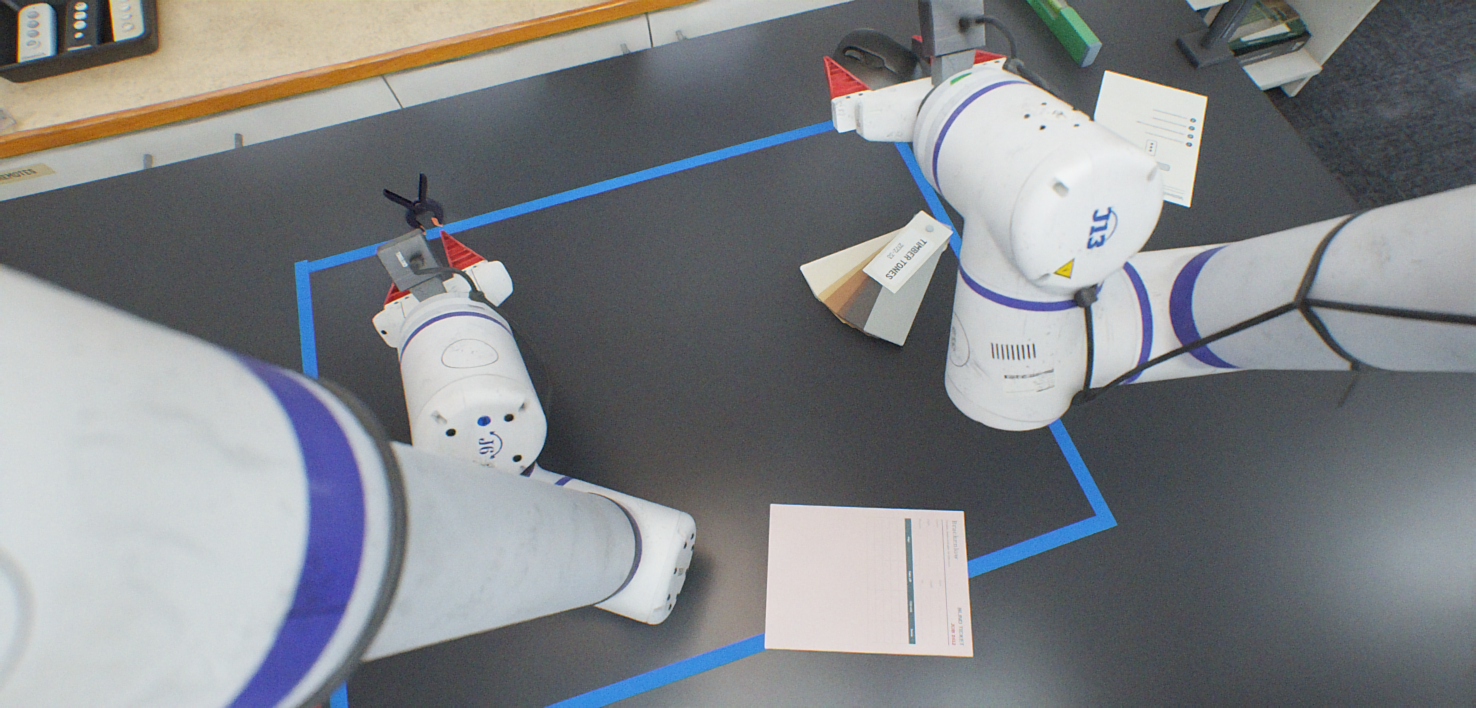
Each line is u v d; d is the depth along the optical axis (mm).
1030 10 1133
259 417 175
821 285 916
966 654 732
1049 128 441
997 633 746
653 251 947
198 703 159
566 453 832
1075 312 490
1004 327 503
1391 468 817
